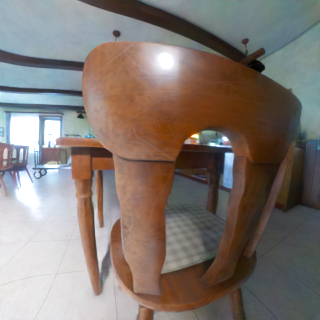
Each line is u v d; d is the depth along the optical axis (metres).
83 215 0.437
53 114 5.274
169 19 1.388
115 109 0.121
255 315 0.406
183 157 0.577
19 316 0.392
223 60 0.101
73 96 4.114
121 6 1.198
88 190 0.449
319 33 1.329
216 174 0.655
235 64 0.103
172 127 0.117
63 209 1.359
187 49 0.100
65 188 2.153
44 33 1.572
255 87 0.110
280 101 0.122
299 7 1.216
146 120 0.118
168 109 0.113
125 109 0.118
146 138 0.121
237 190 0.155
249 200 0.154
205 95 0.109
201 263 0.260
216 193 0.667
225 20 1.392
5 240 0.723
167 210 0.488
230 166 2.184
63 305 0.423
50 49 1.889
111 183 2.725
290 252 0.710
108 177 3.339
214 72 0.104
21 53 1.900
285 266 0.609
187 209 0.510
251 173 0.142
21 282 0.489
